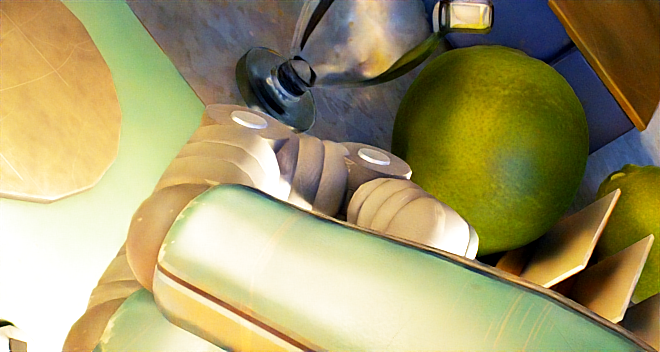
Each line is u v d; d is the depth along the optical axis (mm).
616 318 424
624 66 548
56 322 298
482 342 134
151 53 379
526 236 438
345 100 474
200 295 146
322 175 190
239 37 442
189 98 381
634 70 556
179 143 367
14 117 318
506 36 539
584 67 531
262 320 143
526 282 142
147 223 153
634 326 474
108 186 335
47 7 349
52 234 311
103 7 373
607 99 532
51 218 314
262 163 179
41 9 347
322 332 139
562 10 527
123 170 343
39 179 313
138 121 358
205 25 430
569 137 429
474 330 135
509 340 134
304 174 189
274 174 183
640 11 606
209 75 417
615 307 434
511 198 424
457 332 135
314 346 140
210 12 437
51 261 307
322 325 140
